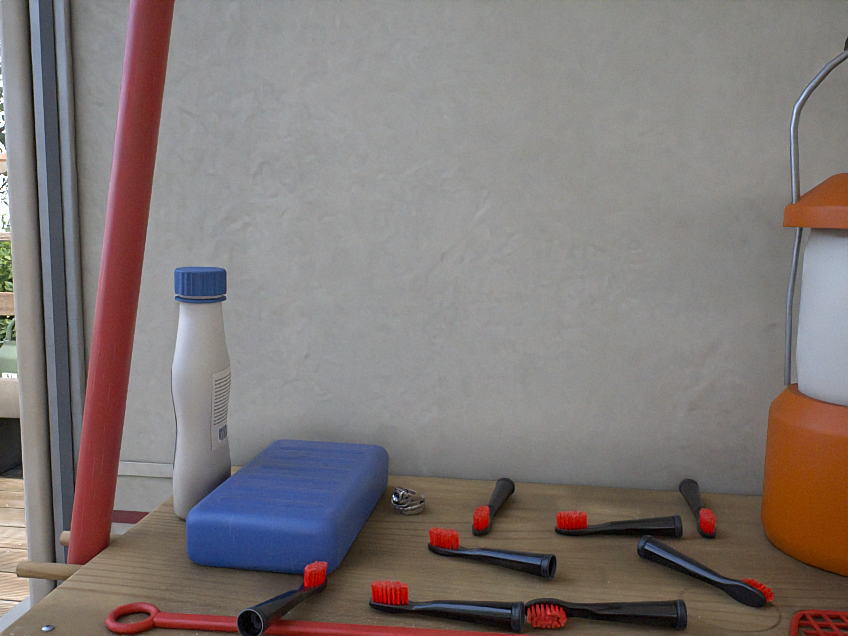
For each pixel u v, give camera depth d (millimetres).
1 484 2923
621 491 604
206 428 529
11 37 633
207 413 526
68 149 644
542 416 632
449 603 406
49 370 672
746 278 599
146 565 467
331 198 630
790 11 571
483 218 618
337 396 652
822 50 572
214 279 520
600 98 595
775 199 589
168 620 396
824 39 570
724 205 594
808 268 487
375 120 618
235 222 643
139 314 664
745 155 588
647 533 515
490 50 600
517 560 460
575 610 408
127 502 688
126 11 631
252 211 640
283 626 392
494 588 445
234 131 633
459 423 642
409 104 613
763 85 580
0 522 2574
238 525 455
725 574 467
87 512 482
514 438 638
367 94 616
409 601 416
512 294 623
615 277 611
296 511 462
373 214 628
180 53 630
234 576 454
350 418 653
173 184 645
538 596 437
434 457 648
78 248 658
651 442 624
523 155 608
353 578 454
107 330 465
